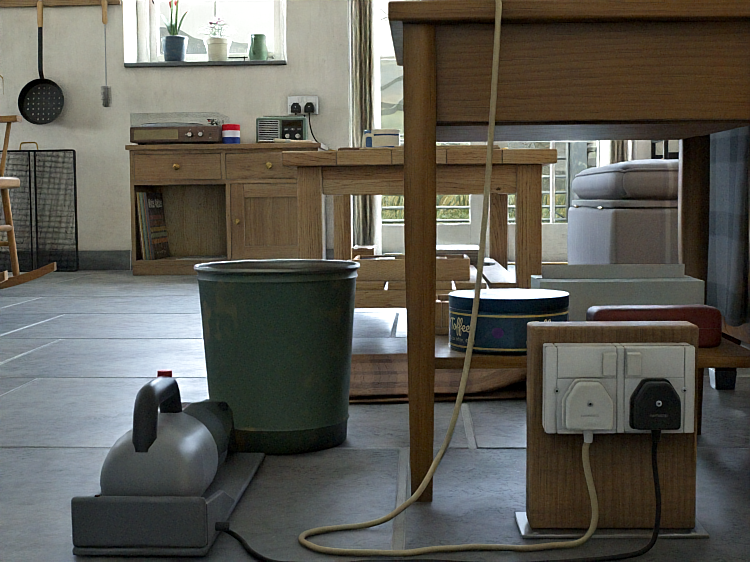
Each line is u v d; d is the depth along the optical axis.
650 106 1.218
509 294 1.315
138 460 1.078
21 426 1.695
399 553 1.061
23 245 5.495
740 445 1.522
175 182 5.057
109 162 5.446
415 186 1.226
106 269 5.472
